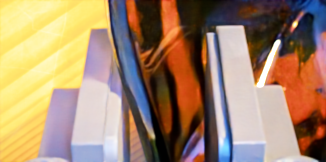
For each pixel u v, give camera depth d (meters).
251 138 0.110
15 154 0.237
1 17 0.211
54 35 0.219
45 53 0.221
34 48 0.219
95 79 0.125
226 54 0.132
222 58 0.130
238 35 0.137
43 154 0.120
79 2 0.216
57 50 0.222
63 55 0.223
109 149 0.113
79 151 0.111
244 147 0.110
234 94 0.120
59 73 0.226
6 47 0.216
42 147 0.122
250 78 0.125
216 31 0.143
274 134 0.124
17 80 0.223
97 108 0.118
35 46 0.219
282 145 0.122
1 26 0.212
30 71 0.223
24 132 0.234
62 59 0.224
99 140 0.110
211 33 0.142
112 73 0.129
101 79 0.125
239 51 0.132
